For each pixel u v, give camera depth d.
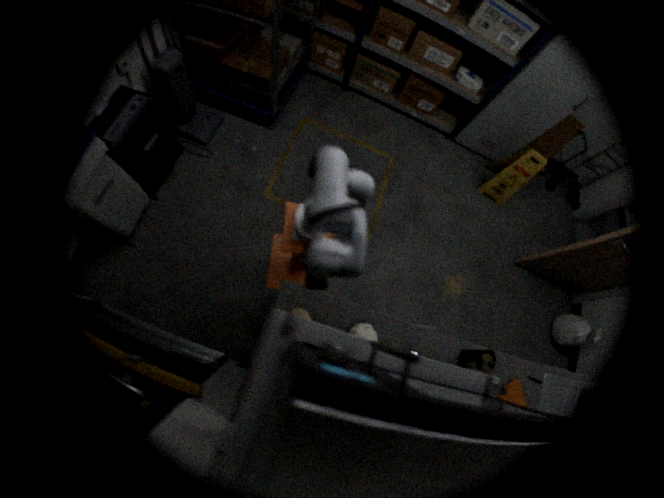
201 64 1.731
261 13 1.259
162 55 1.366
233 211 1.873
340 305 0.983
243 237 1.840
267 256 1.845
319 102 2.351
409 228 2.210
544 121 2.041
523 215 2.617
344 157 0.572
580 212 2.754
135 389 0.640
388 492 0.222
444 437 0.252
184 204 1.795
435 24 1.934
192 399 0.830
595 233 2.912
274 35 1.313
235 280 1.745
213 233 1.793
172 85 1.488
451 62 1.976
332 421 0.231
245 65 1.667
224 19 1.674
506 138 2.356
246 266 1.789
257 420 0.432
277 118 2.190
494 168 2.584
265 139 2.104
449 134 2.563
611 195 2.411
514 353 2.131
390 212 2.208
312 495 0.206
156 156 1.596
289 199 2.010
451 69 2.034
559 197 2.881
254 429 0.426
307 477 0.211
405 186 2.324
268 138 2.114
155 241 1.674
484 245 2.366
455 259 2.240
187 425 0.648
